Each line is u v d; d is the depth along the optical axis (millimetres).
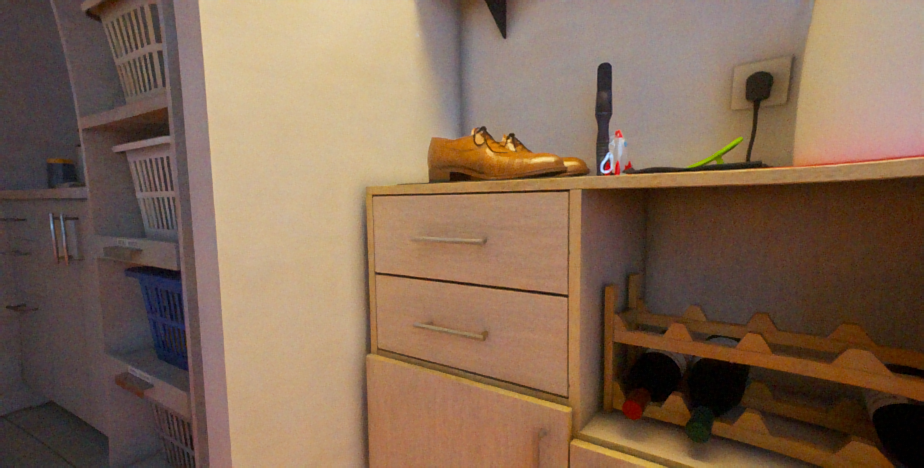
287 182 884
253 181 830
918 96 595
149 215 1234
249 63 814
